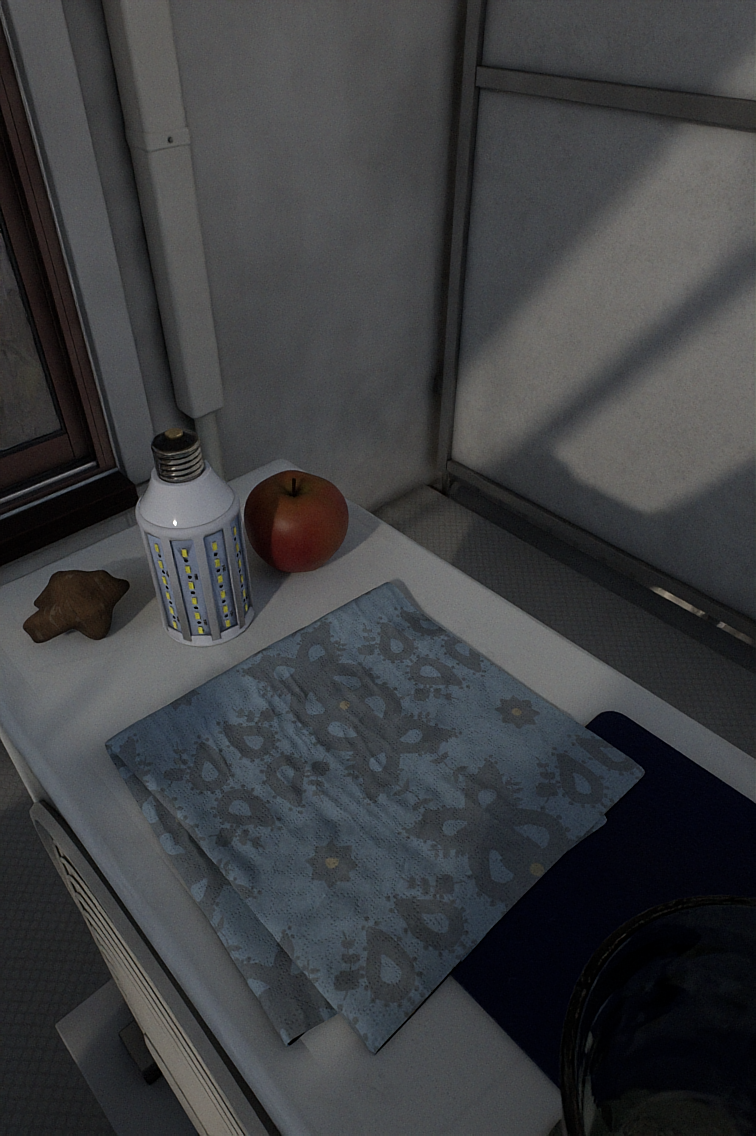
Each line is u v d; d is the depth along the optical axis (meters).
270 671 0.453
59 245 1.178
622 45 1.264
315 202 1.447
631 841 0.374
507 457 1.888
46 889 1.264
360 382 1.770
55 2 0.993
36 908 1.240
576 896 0.354
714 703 1.540
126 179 1.194
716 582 1.598
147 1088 0.786
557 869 0.364
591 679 0.457
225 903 0.351
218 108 1.236
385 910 0.347
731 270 1.294
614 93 1.291
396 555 0.546
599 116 1.343
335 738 0.421
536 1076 0.302
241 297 1.441
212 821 0.380
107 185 1.180
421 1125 0.291
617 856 0.369
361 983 0.324
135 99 1.095
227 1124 0.401
